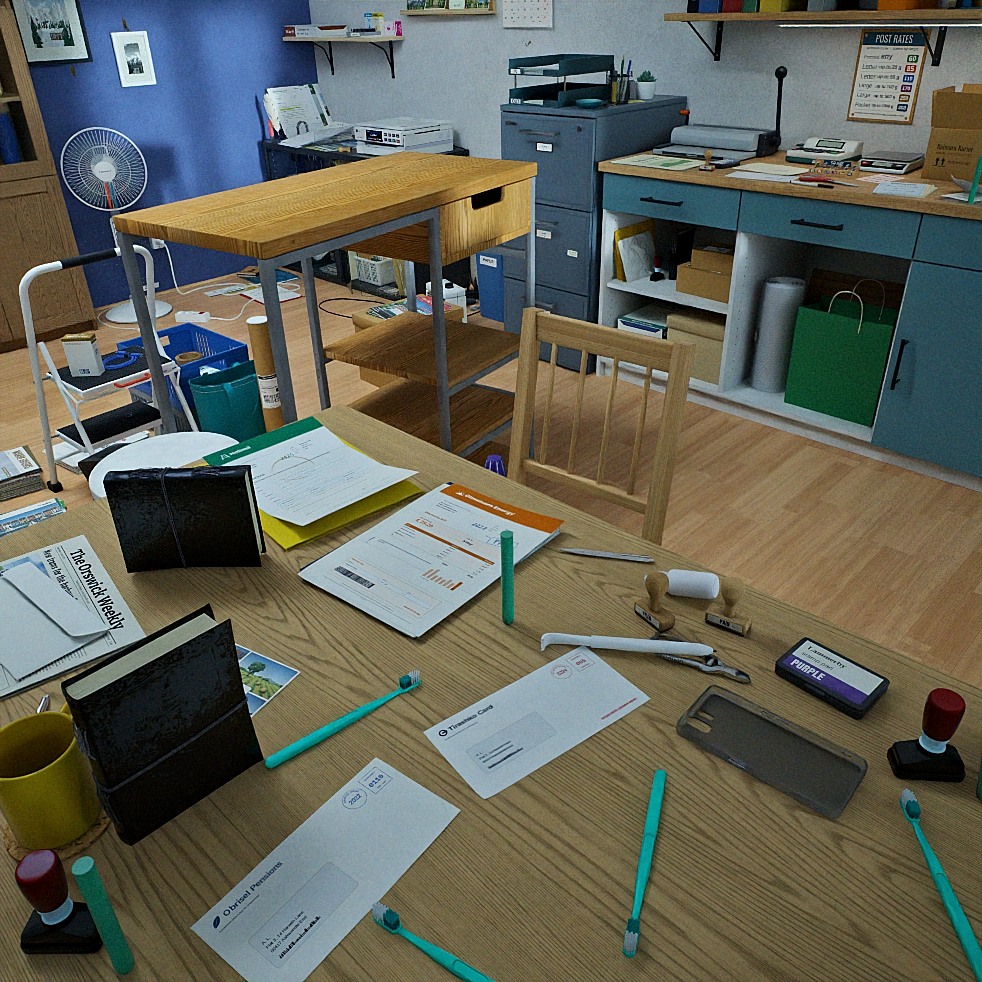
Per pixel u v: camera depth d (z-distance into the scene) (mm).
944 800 773
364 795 794
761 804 775
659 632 976
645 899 696
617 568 1100
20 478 2762
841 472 2787
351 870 725
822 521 2533
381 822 767
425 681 926
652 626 995
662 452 1539
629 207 3101
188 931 682
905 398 2657
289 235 1716
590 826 759
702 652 925
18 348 4018
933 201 2387
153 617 1036
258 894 708
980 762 804
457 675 933
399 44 4426
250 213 1898
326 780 812
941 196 2441
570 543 1153
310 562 1130
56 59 3968
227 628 751
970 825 749
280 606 1049
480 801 786
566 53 3744
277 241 1694
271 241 1682
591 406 3287
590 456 2930
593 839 747
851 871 713
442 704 895
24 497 2785
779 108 3013
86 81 4107
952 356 2511
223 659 761
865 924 673
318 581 1080
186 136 4546
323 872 724
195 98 4512
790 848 734
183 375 2890
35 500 2766
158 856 744
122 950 638
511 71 3250
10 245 3807
